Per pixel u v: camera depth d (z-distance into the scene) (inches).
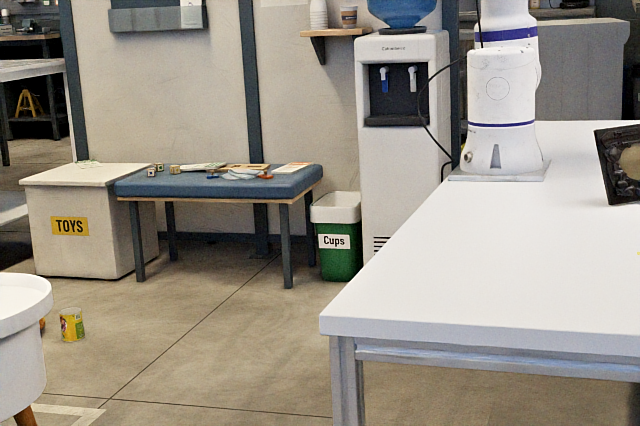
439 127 139.23
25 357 81.71
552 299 54.55
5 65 167.50
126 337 131.03
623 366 50.02
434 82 135.82
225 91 162.25
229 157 165.09
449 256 64.09
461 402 105.27
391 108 142.76
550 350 50.29
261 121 161.68
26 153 294.84
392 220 142.61
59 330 135.32
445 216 74.98
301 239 164.67
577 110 221.35
